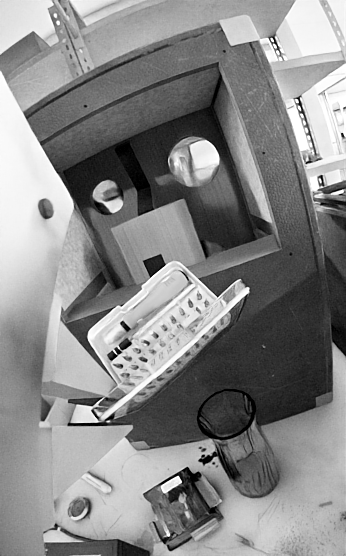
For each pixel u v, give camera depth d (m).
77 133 0.305
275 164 0.229
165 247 0.352
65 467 0.056
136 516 0.282
